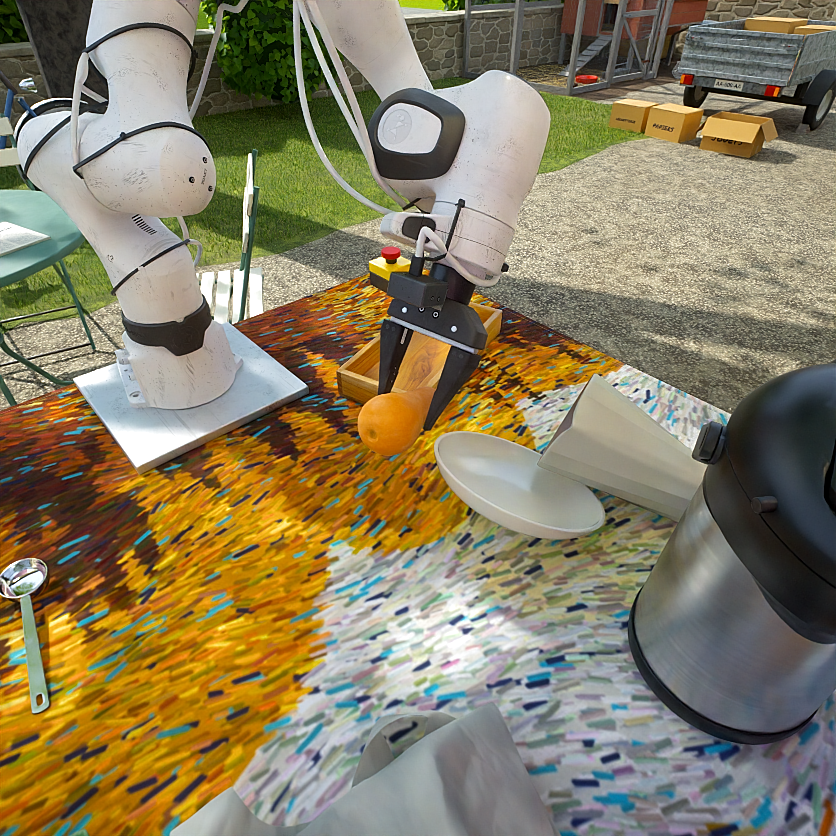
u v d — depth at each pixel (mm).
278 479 756
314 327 1065
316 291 2795
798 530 323
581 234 3365
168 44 652
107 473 764
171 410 845
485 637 580
